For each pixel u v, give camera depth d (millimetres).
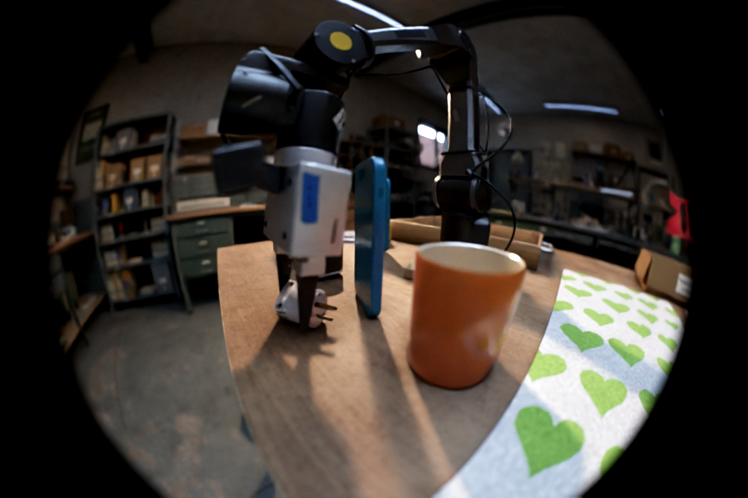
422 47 225
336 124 164
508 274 106
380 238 203
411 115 3272
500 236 662
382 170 188
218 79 1479
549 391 103
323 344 185
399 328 213
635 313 147
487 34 1290
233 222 2071
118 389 446
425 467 74
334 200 156
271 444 83
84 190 735
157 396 588
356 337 198
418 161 3441
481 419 101
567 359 128
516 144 3387
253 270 358
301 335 195
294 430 96
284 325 208
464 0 870
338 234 166
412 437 96
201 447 454
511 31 1086
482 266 172
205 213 1388
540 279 332
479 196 310
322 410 115
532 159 3203
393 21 1356
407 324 220
